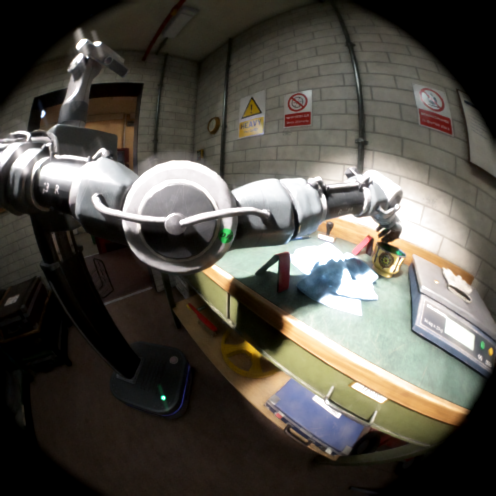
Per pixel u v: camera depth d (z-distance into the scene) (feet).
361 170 1.397
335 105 1.280
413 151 0.829
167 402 1.564
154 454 0.973
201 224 0.377
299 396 1.465
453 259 0.717
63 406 0.925
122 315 3.843
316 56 0.964
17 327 0.896
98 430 0.945
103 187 0.299
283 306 0.765
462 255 0.599
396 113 0.759
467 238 0.514
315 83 1.276
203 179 0.350
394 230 0.841
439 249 0.875
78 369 1.924
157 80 2.293
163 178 0.327
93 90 1.518
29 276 1.838
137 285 5.219
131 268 6.217
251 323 1.060
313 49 0.898
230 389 2.451
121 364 1.568
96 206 0.283
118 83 1.735
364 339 0.529
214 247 0.415
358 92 0.923
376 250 1.052
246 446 1.375
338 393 0.592
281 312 0.725
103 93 1.856
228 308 1.276
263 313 0.808
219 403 2.161
